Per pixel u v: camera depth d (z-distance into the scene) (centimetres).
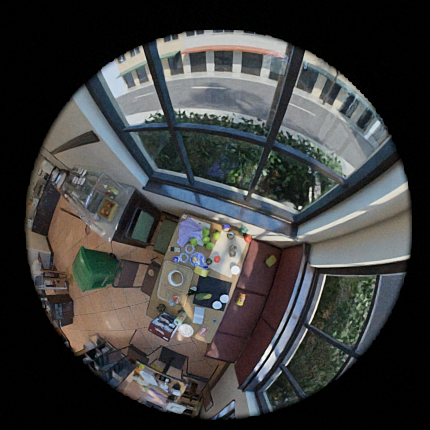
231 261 113.6
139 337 142.8
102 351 96.3
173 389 62.2
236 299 128.2
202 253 116.2
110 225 110.9
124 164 76.6
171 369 123.4
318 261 78.1
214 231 121.6
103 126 42.7
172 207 149.5
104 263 144.2
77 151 66.3
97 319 143.6
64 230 202.4
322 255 75.7
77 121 28.1
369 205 28.3
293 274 97.9
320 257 77.3
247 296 129.0
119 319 150.6
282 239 115.8
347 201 43.6
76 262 102.3
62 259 177.4
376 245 29.4
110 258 165.1
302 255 93.4
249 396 42.6
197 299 100.5
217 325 96.6
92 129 38.1
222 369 125.3
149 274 132.9
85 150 63.3
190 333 88.2
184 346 142.7
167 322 84.7
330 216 57.1
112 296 163.4
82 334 118.7
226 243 118.2
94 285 120.6
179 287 107.1
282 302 93.7
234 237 119.6
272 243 142.8
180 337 148.1
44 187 152.3
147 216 128.5
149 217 131.6
